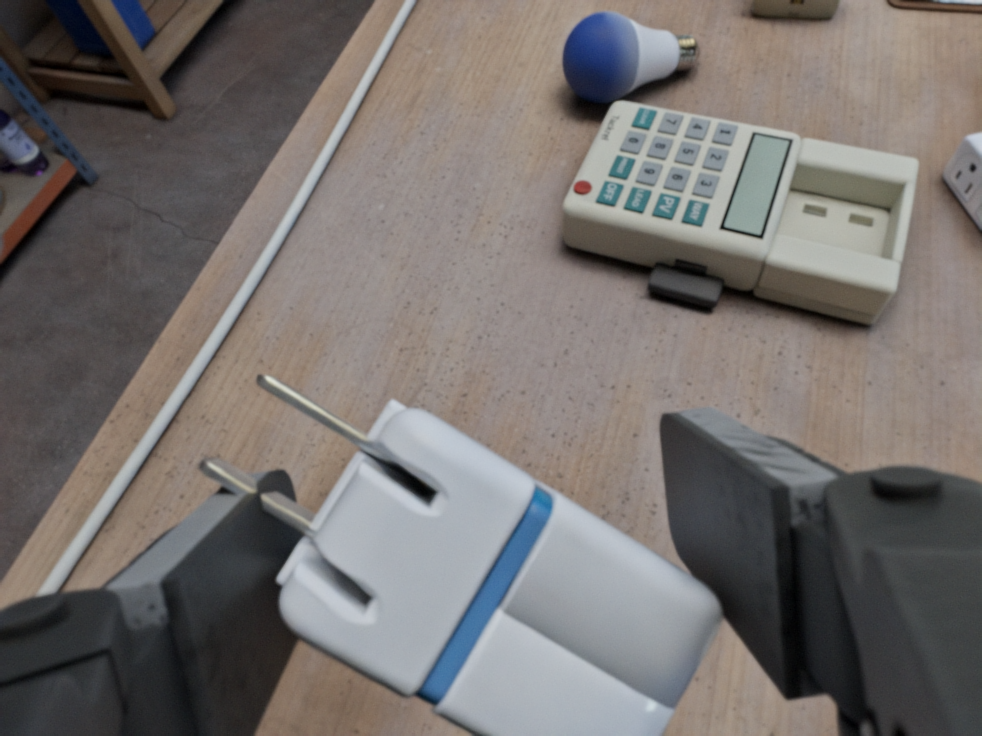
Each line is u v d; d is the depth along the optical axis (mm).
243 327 440
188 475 390
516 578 71
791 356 390
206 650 62
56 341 1571
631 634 72
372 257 460
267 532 83
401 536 68
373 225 475
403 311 434
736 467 69
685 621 73
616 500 357
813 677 61
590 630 71
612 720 71
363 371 414
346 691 323
